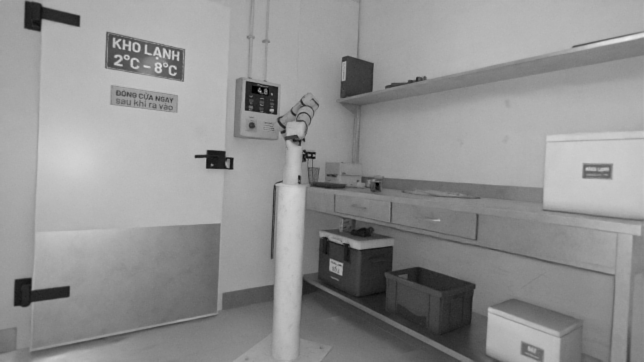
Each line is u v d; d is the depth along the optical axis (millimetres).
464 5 2336
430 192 2071
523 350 1508
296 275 1880
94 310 1996
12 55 1836
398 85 2496
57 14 1849
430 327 1865
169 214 2209
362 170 3093
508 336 1562
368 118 3052
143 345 1987
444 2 2463
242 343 2060
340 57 3059
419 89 2408
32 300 1828
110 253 2032
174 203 2224
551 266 1872
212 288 2379
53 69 1857
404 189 2647
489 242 1472
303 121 1924
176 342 2037
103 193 2003
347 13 3088
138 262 2116
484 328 1931
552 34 1903
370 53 3056
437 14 2507
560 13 1875
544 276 1898
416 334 1847
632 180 1216
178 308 2257
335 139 3057
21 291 1803
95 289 1995
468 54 2302
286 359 1870
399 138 2759
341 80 2893
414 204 1756
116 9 2011
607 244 1152
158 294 2186
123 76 2041
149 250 2149
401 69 2764
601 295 1695
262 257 2694
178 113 2220
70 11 1890
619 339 1116
